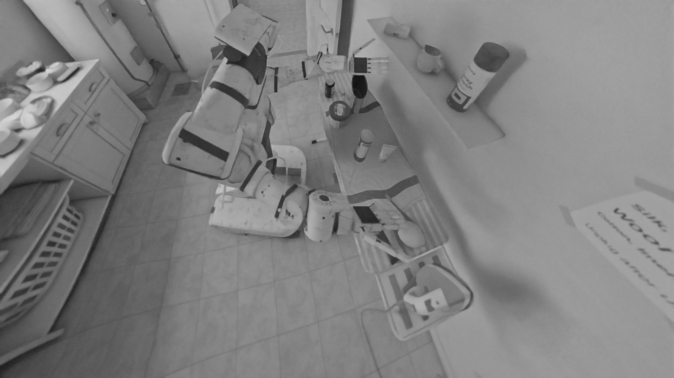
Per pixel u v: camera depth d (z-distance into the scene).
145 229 1.241
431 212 0.724
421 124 0.897
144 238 1.200
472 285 0.638
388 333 0.899
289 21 3.486
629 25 0.279
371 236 0.469
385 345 0.866
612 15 0.297
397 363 0.822
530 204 0.453
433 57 0.663
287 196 0.536
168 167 1.592
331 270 1.122
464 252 0.676
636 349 0.314
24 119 0.912
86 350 0.840
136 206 1.347
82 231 1.115
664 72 0.252
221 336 0.887
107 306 0.940
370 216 0.534
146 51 2.241
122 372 0.799
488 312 0.575
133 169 1.556
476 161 0.620
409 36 0.896
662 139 0.259
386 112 1.218
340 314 0.963
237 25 0.450
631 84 0.282
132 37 1.920
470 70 0.512
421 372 0.801
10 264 0.776
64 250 1.006
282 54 2.784
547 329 0.422
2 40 1.154
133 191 1.425
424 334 0.889
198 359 0.827
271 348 0.861
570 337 0.386
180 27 2.171
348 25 1.686
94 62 1.359
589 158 0.340
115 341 0.857
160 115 1.990
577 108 0.358
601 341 0.346
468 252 0.657
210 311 0.957
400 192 0.787
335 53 1.688
